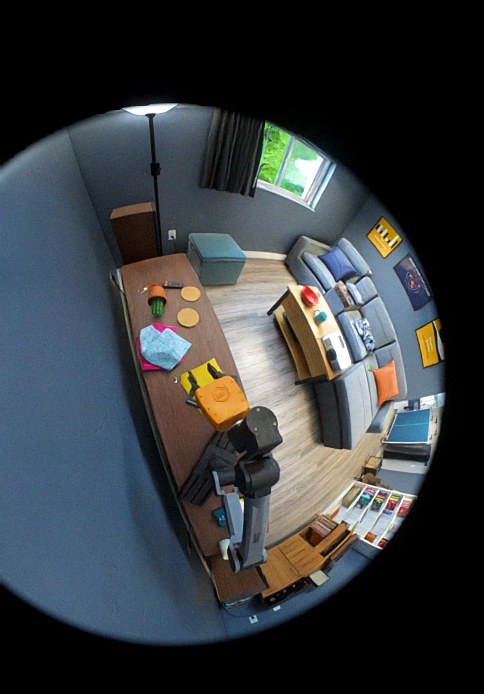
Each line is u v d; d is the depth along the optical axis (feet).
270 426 0.693
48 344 0.810
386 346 2.094
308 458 3.676
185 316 2.285
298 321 3.337
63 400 0.860
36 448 0.504
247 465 0.758
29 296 0.617
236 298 4.691
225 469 1.425
